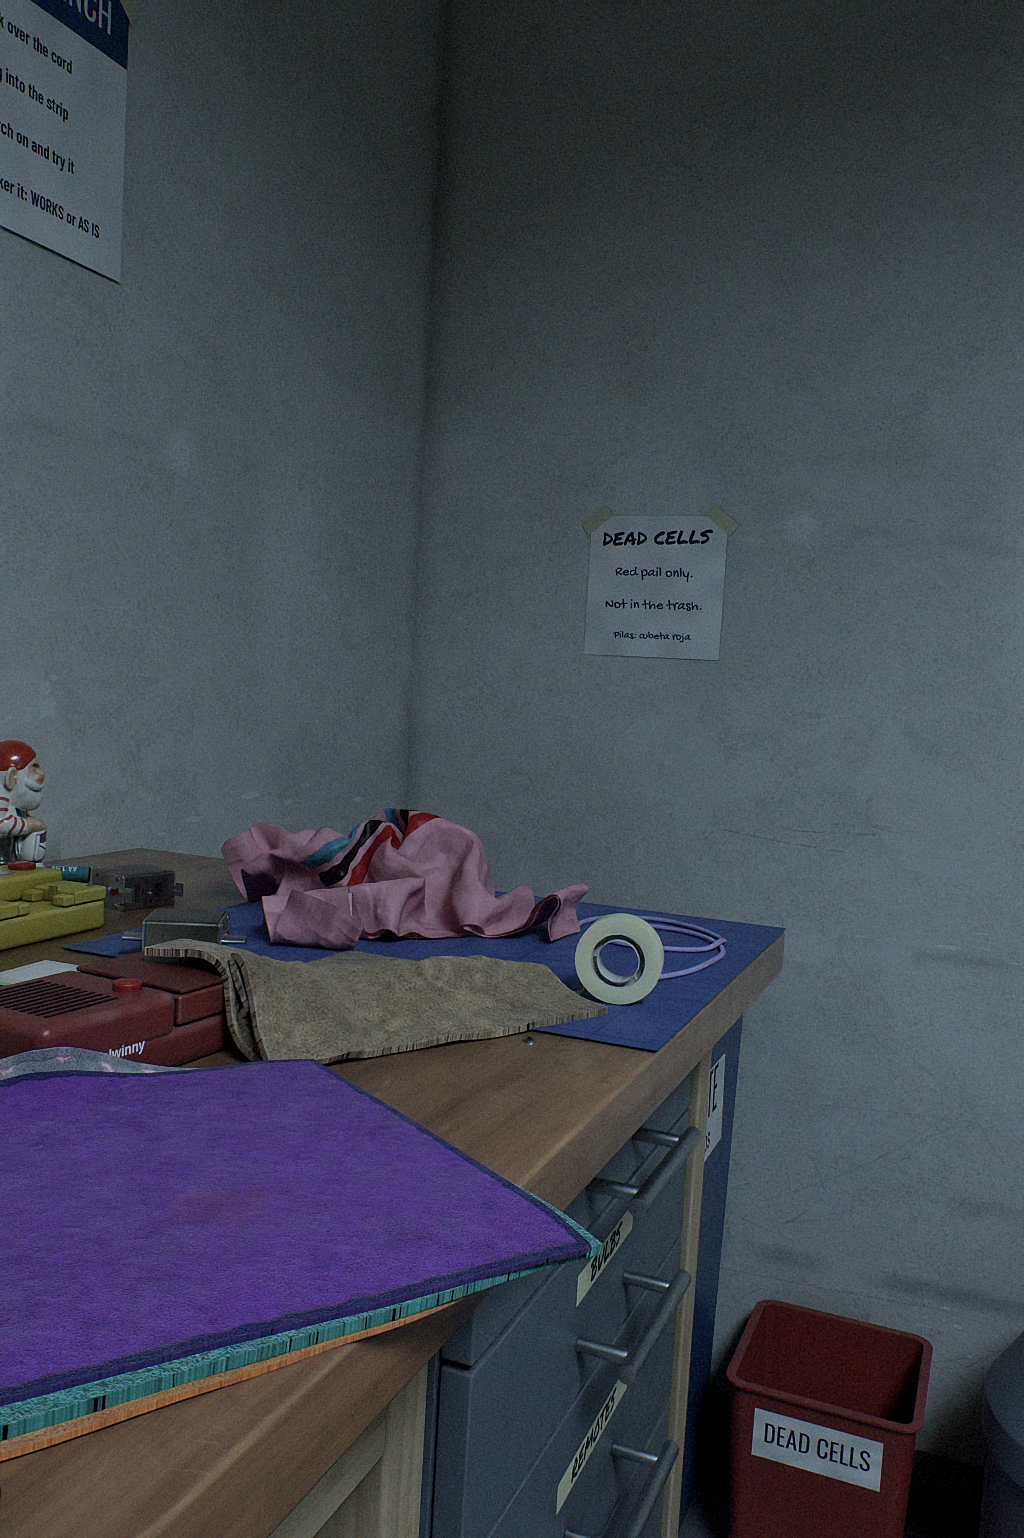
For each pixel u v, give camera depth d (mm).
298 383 1536
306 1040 617
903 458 1597
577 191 1753
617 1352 760
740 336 1672
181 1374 333
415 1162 477
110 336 1221
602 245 1742
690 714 1721
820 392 1634
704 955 929
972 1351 1611
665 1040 695
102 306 1208
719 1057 1537
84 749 1234
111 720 1268
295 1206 431
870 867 1635
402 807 1894
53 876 915
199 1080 556
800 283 1638
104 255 1200
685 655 1719
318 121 1531
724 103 1667
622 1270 859
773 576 1668
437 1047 663
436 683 1873
